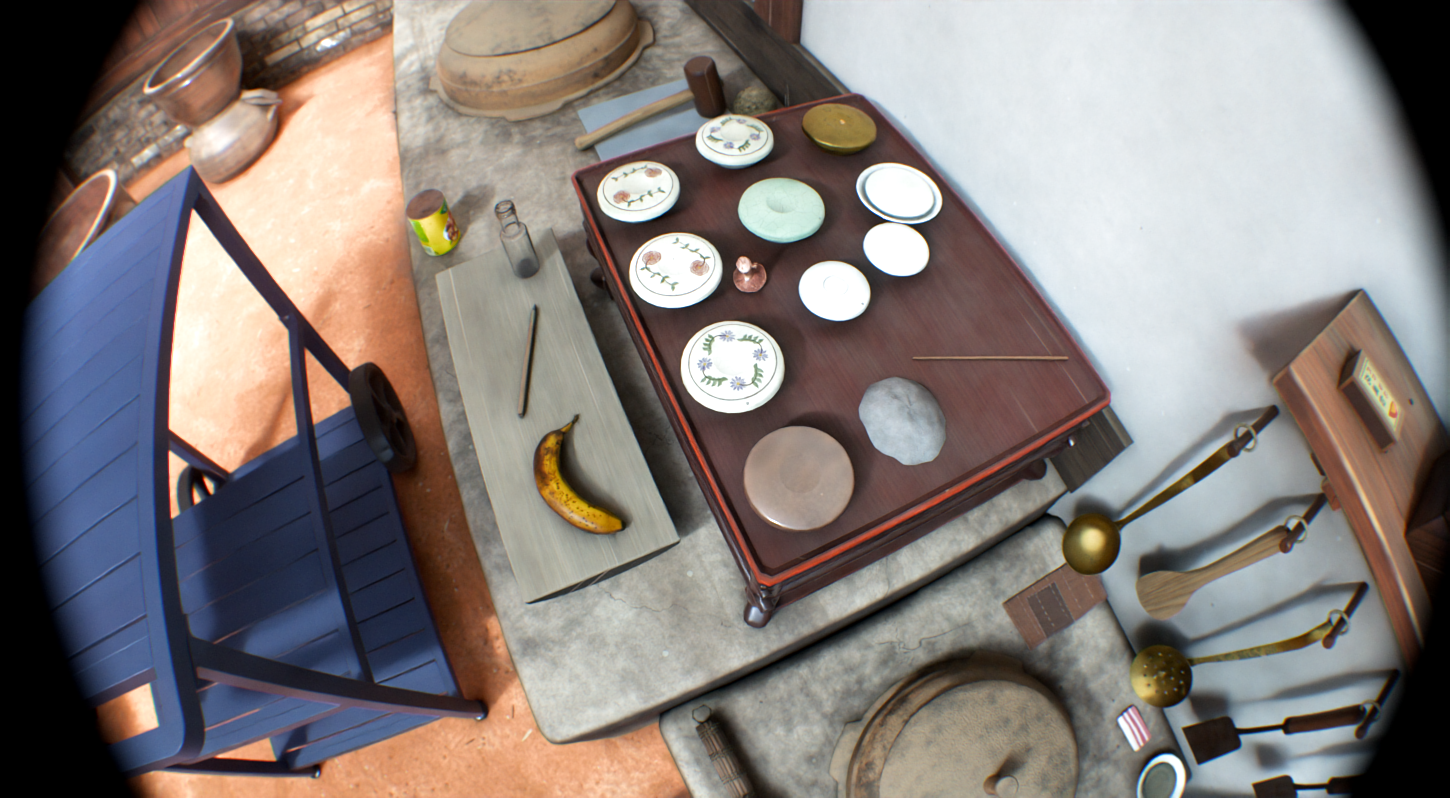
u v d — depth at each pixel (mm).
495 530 842
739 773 734
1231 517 584
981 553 938
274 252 1680
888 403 646
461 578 1234
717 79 1156
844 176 832
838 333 712
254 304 1580
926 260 725
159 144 1962
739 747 785
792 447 599
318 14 2034
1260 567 548
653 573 821
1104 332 714
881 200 779
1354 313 326
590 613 793
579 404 833
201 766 648
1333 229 355
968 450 647
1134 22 466
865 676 832
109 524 399
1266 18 324
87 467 426
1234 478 567
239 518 803
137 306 528
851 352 701
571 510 732
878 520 610
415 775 1027
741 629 788
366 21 2207
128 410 460
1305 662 484
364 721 970
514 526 754
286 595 753
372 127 1960
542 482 747
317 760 918
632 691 747
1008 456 635
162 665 346
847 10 921
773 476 585
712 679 766
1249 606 574
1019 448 641
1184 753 736
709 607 801
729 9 1282
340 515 1165
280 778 975
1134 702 789
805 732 795
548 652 767
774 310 725
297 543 792
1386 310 323
